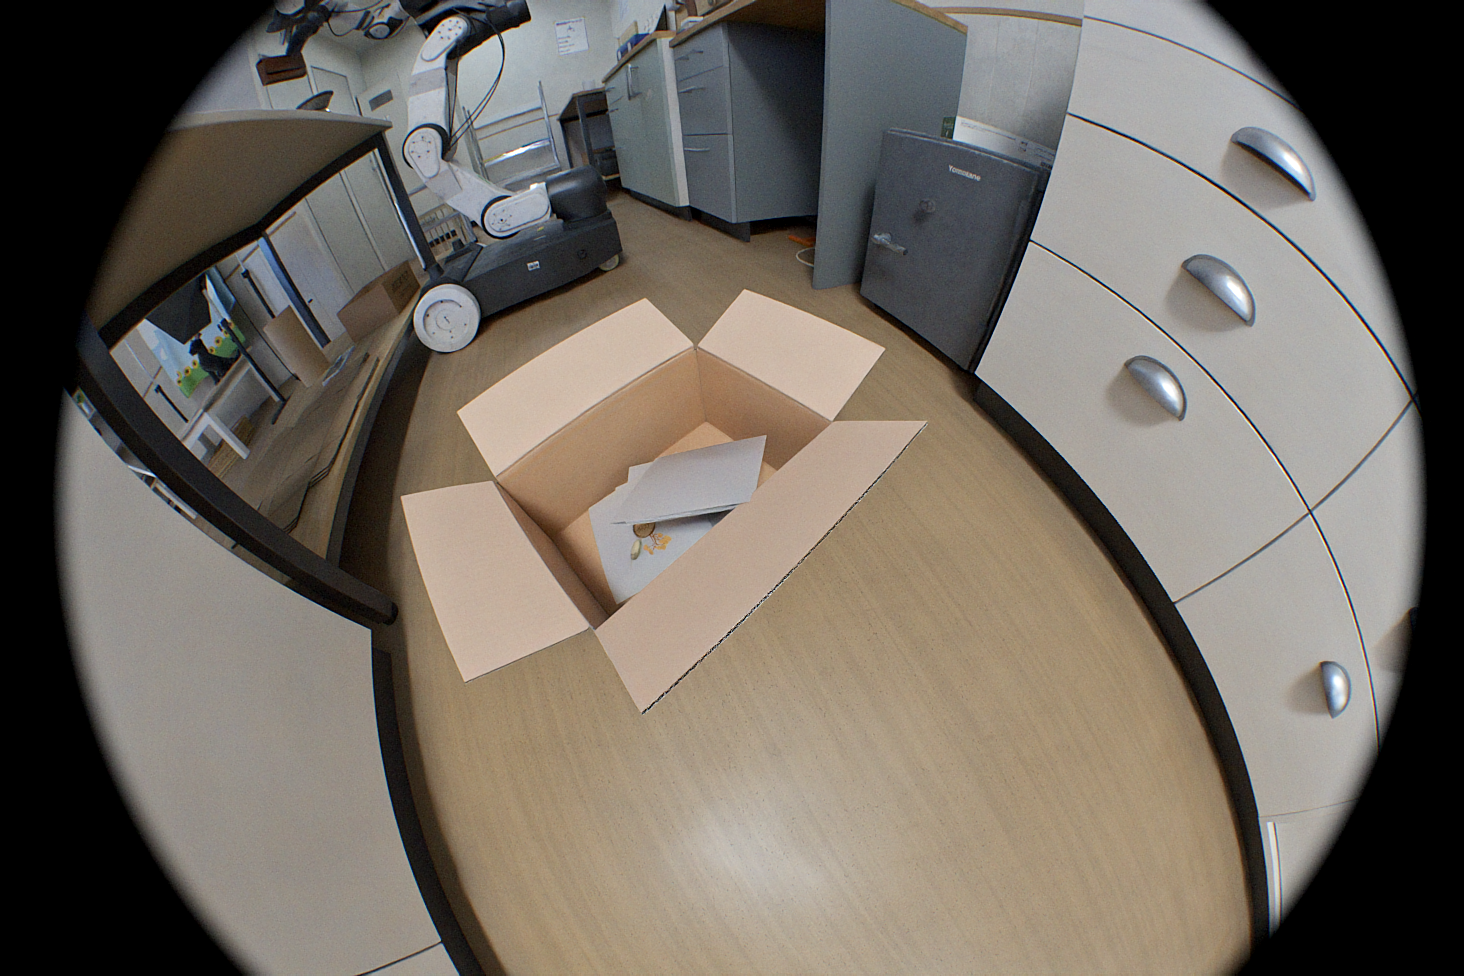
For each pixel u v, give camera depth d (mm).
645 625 239
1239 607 177
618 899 236
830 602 423
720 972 184
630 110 1101
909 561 446
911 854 254
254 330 819
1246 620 165
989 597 410
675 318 793
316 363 596
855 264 834
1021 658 360
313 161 280
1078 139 176
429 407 692
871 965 176
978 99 433
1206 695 235
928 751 318
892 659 380
